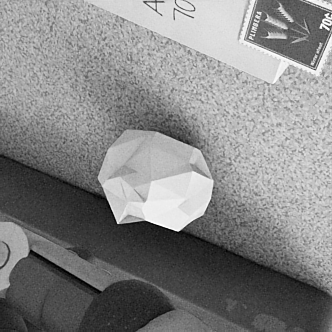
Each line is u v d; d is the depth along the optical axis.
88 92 0.284
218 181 0.272
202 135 0.260
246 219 0.278
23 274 0.095
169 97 0.256
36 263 0.095
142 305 0.085
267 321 0.259
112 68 0.265
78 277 0.092
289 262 0.279
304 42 0.176
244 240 0.288
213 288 0.275
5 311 0.107
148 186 0.240
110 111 0.284
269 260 0.287
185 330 0.081
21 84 0.310
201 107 0.250
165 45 0.240
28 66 0.297
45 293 0.092
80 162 0.324
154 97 0.262
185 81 0.246
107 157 0.255
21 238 0.098
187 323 0.083
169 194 0.244
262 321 0.259
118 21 0.246
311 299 0.270
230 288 0.275
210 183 0.256
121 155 0.253
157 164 0.243
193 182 0.249
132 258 0.290
